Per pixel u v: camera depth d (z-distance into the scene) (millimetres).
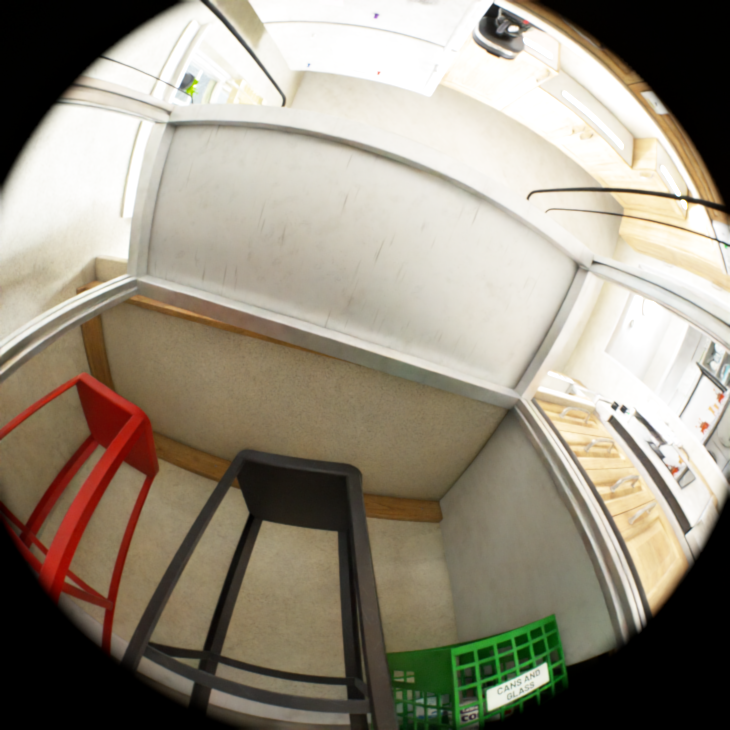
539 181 1631
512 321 499
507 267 448
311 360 674
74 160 265
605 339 1919
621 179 1006
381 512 873
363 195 401
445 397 723
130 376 717
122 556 316
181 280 465
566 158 1471
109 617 165
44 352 381
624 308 1706
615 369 1736
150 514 586
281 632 429
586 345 2180
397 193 398
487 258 443
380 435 790
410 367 507
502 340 519
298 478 465
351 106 1449
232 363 683
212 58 512
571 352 2382
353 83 1340
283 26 420
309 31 467
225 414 769
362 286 476
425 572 705
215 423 790
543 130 1130
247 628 407
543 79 588
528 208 360
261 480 475
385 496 943
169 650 132
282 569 617
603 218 1678
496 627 381
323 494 488
